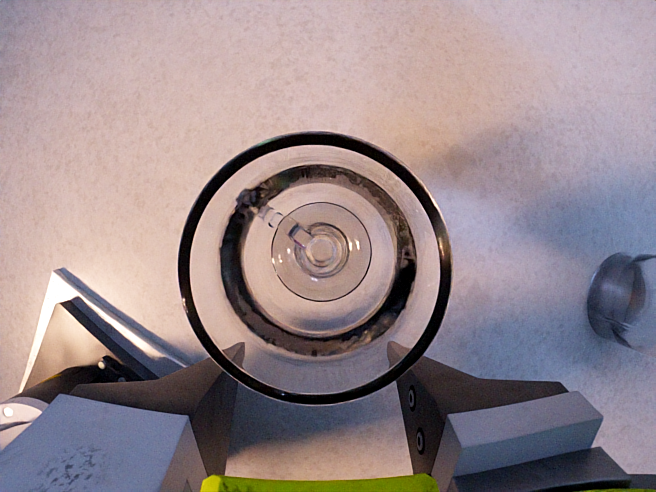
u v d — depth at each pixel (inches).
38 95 9.70
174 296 9.92
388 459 10.07
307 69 9.61
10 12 9.59
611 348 9.85
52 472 2.02
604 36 9.40
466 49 9.52
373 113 9.64
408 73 9.58
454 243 9.77
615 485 2.37
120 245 9.88
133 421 2.68
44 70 9.66
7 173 9.83
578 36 9.41
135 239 9.86
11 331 10.08
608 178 9.61
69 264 9.93
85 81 9.67
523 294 9.80
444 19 9.48
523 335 9.86
